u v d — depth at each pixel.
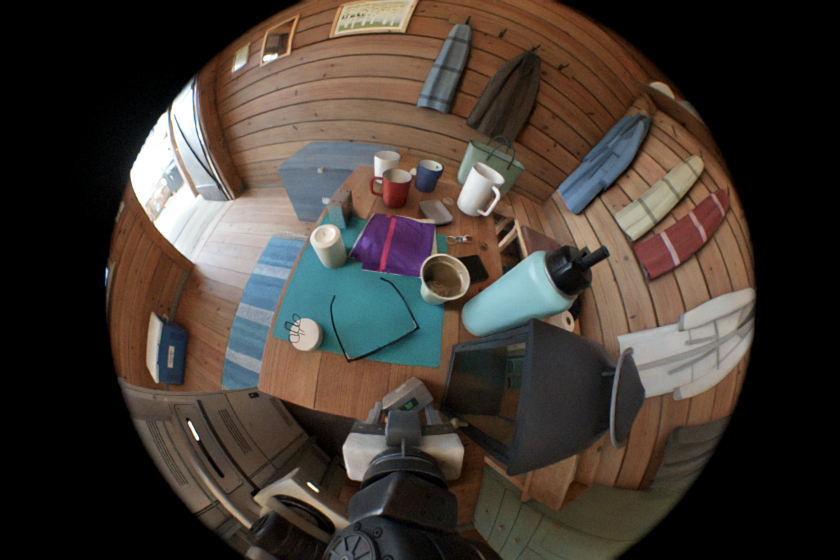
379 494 0.055
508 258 1.451
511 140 0.731
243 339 0.650
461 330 0.358
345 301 0.314
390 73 0.426
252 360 0.633
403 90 0.544
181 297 0.458
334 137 0.804
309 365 0.252
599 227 0.699
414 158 0.968
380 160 0.391
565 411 0.090
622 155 0.361
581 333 0.777
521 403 0.120
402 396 0.214
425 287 0.278
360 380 0.270
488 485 0.595
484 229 0.507
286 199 1.085
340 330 0.291
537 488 0.343
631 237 0.455
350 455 0.098
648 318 0.388
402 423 0.127
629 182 0.425
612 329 0.583
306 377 0.242
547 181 1.001
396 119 0.734
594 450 0.347
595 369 0.092
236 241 0.821
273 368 0.226
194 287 0.556
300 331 0.249
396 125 0.777
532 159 0.874
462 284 0.319
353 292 0.325
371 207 0.424
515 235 1.066
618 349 0.522
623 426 0.050
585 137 0.554
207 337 0.530
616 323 0.566
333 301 0.292
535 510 0.265
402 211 0.445
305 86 0.360
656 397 0.231
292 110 0.496
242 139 0.494
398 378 0.289
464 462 0.738
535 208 1.152
